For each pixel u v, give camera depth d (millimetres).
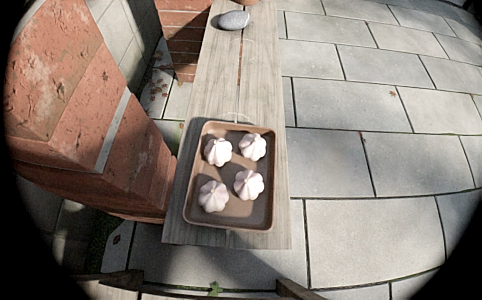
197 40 834
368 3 1625
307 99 1047
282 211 376
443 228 742
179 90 1022
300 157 880
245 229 329
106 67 179
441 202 802
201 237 343
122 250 649
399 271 659
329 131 957
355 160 889
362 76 1165
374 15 1532
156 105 969
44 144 121
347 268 667
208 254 672
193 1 698
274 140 422
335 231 734
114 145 197
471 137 995
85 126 156
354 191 816
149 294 375
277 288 607
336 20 1444
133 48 927
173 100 988
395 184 840
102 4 673
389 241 718
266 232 330
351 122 993
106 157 188
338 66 1192
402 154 917
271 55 591
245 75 544
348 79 1143
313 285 637
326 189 815
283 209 377
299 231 729
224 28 616
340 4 1568
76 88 144
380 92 1111
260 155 406
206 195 340
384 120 1013
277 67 567
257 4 725
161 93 1007
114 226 685
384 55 1284
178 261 652
